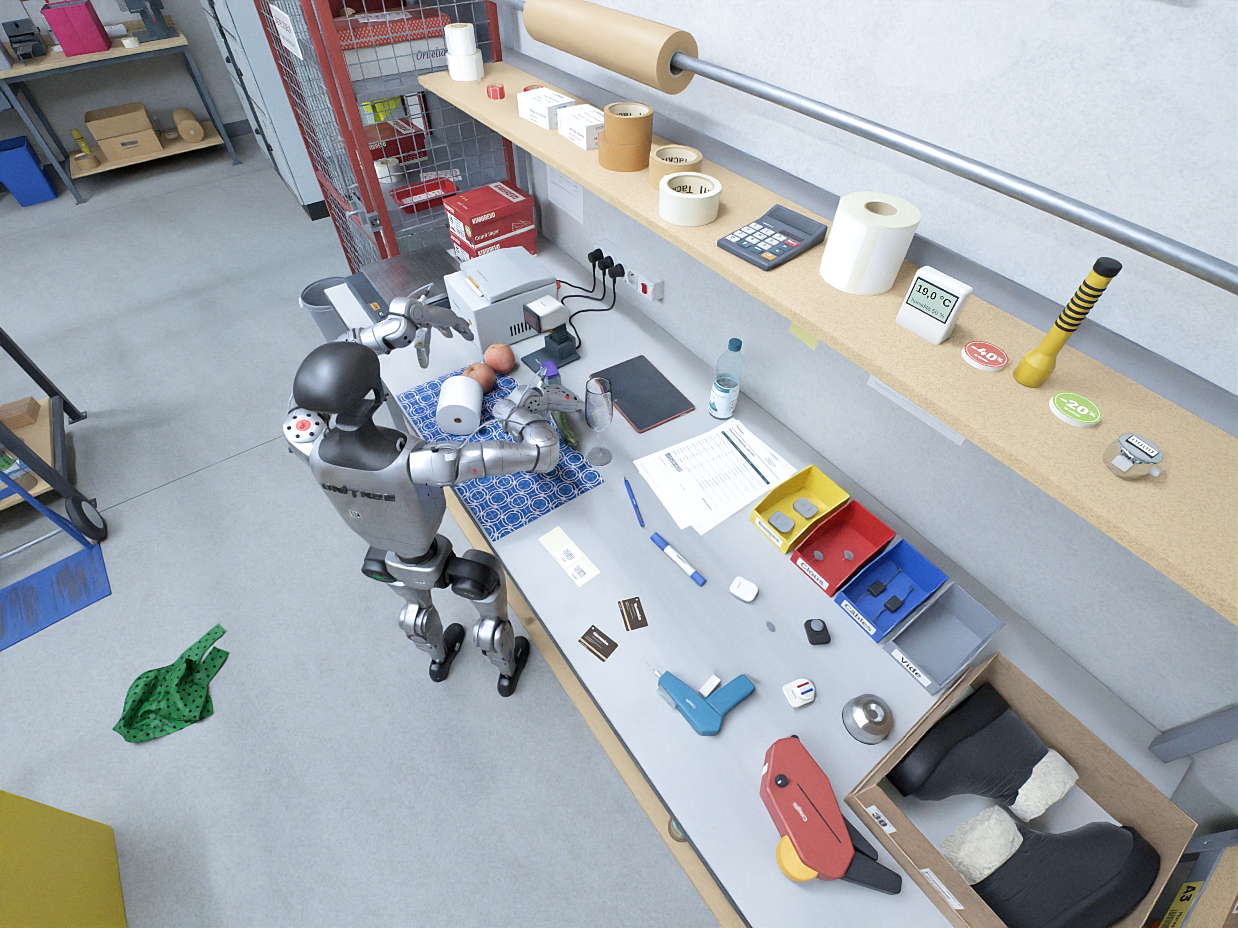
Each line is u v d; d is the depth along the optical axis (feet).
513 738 5.647
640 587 3.507
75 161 13.325
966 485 3.344
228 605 6.537
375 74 5.237
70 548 7.000
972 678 2.761
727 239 2.868
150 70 14.349
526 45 5.044
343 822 5.127
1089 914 2.192
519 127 4.007
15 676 5.910
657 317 5.286
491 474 3.354
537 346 5.071
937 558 3.666
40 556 6.912
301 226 12.642
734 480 4.070
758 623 3.359
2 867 3.684
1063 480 1.896
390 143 6.782
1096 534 2.821
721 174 3.503
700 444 4.299
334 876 4.849
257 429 8.425
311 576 6.811
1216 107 1.822
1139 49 1.916
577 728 5.720
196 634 6.293
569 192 5.571
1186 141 1.925
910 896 2.482
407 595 4.896
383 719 5.741
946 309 2.268
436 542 4.209
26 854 3.937
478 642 5.068
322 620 6.441
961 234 2.736
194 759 5.438
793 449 4.287
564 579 3.537
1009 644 3.278
